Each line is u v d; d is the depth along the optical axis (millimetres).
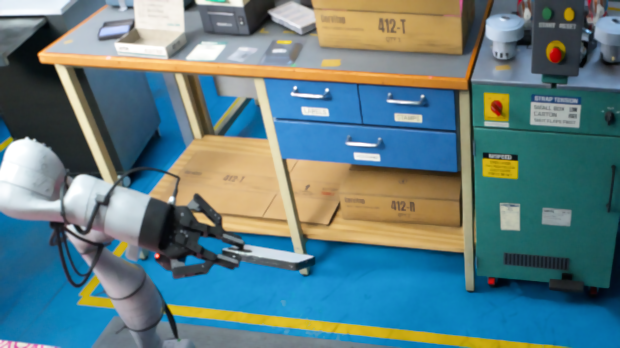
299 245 2607
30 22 2619
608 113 2031
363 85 2117
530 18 2254
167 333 2482
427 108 2135
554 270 2449
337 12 2125
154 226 992
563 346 2425
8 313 2570
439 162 2254
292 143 2293
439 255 2800
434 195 2592
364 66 2100
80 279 2709
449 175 2692
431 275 2710
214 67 2121
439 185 2641
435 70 2076
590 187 2207
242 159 2992
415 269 2737
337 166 2944
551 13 1822
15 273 2738
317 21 2153
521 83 2016
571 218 2295
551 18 1839
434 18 2091
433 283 2675
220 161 2982
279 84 2159
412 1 2056
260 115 3673
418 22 2106
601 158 2134
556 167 2179
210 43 2233
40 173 936
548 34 1867
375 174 2701
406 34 2136
